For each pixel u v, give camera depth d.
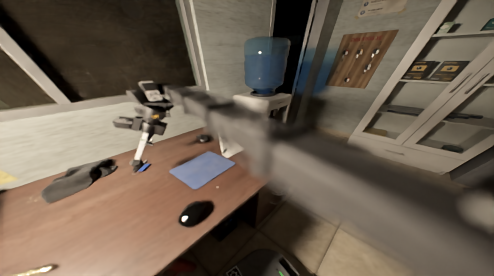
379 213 0.069
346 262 0.872
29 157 0.563
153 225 0.435
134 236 0.408
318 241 0.974
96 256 0.368
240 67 1.032
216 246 0.955
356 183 0.075
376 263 0.866
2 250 0.382
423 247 0.061
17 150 0.534
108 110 0.654
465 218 0.058
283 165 0.112
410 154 1.546
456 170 1.460
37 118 0.528
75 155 0.655
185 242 0.393
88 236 0.410
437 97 1.214
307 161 0.093
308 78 1.837
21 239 0.405
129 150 0.803
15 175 0.562
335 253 0.913
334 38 1.691
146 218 0.454
